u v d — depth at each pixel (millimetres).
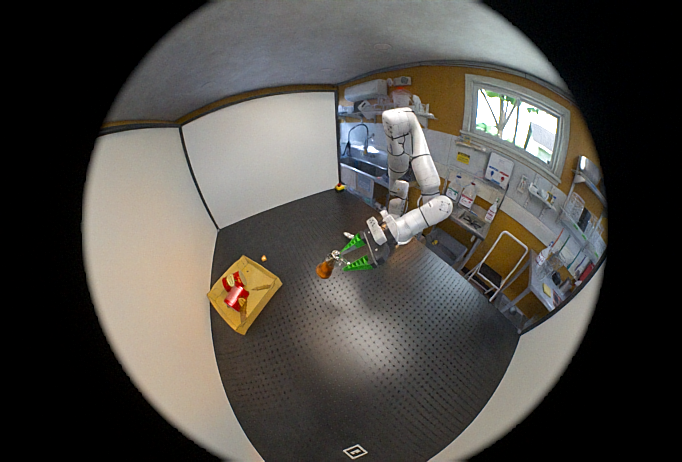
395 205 800
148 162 210
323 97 919
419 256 775
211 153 711
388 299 597
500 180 826
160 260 270
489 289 1126
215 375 232
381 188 2019
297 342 454
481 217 1112
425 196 424
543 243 525
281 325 505
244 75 909
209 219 894
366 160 2481
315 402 262
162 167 328
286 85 1769
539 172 444
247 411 164
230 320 478
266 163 1011
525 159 541
